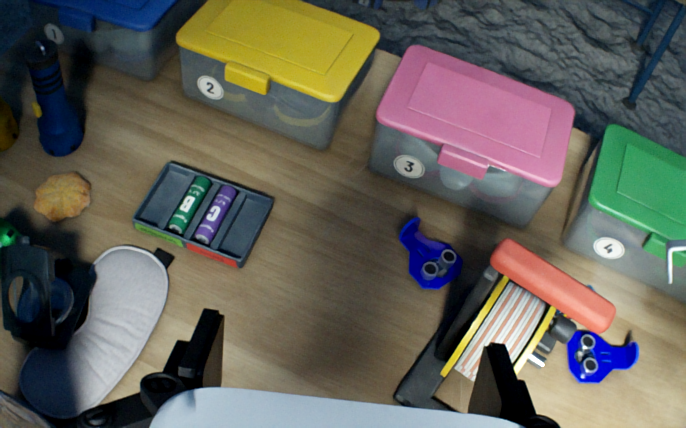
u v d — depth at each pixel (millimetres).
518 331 555
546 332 682
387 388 639
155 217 693
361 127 804
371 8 2057
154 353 621
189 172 717
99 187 706
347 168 768
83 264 656
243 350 637
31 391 572
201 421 156
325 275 693
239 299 664
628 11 2313
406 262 715
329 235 718
